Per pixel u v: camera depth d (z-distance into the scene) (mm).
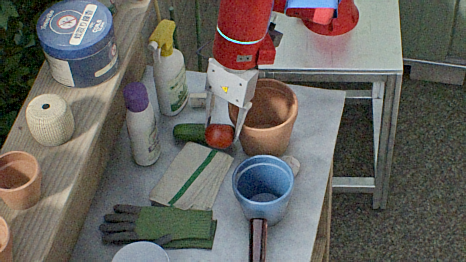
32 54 2101
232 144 2188
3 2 1901
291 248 2007
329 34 2556
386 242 2933
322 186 2107
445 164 3119
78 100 1696
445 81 3333
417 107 3275
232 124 2225
